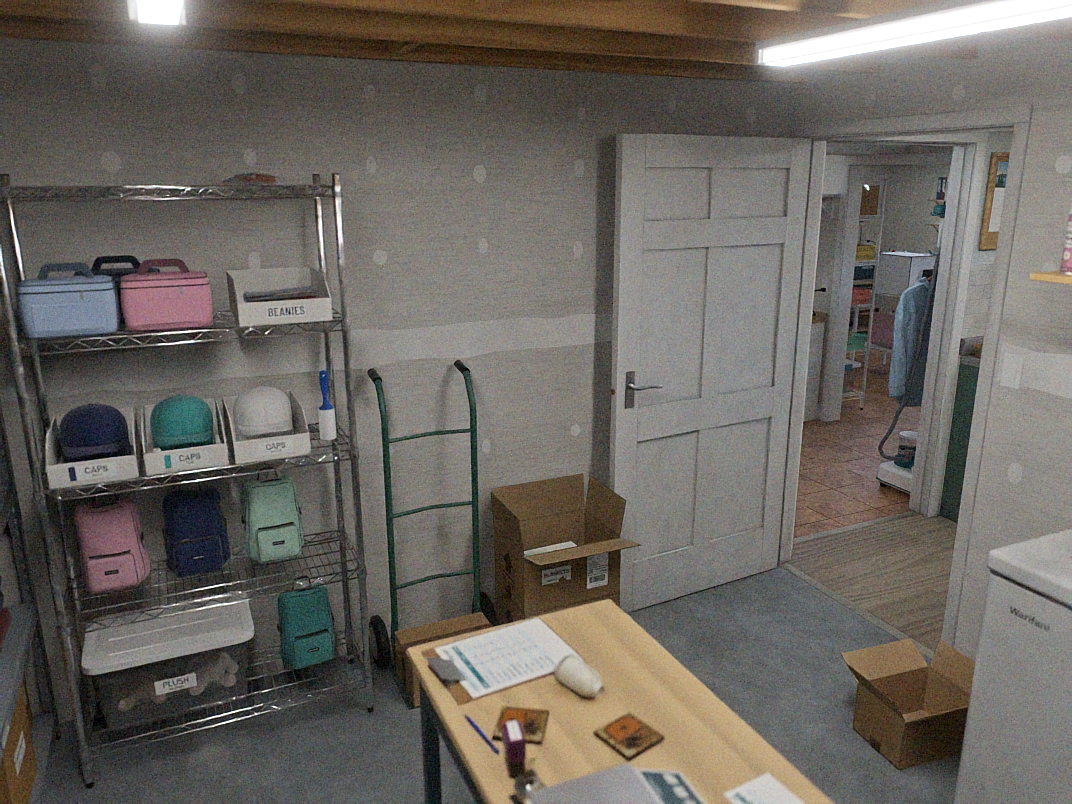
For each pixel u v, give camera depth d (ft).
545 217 10.325
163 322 7.574
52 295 7.153
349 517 10.163
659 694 5.749
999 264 8.846
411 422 10.213
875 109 10.166
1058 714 6.744
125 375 8.708
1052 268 8.370
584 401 11.213
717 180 10.581
